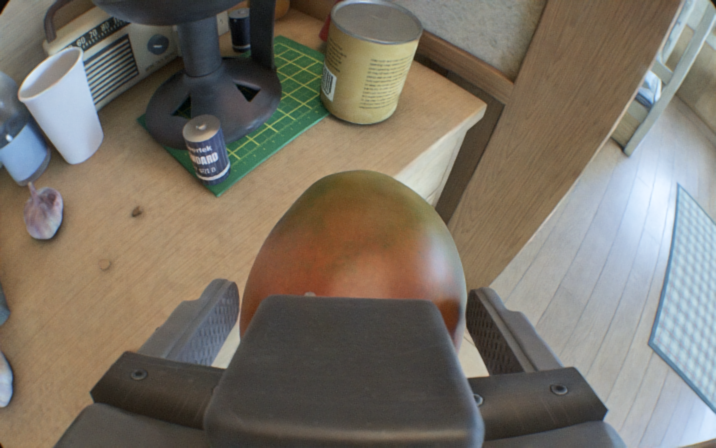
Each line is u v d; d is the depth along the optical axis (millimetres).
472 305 155
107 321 261
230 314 152
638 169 1836
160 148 364
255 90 417
